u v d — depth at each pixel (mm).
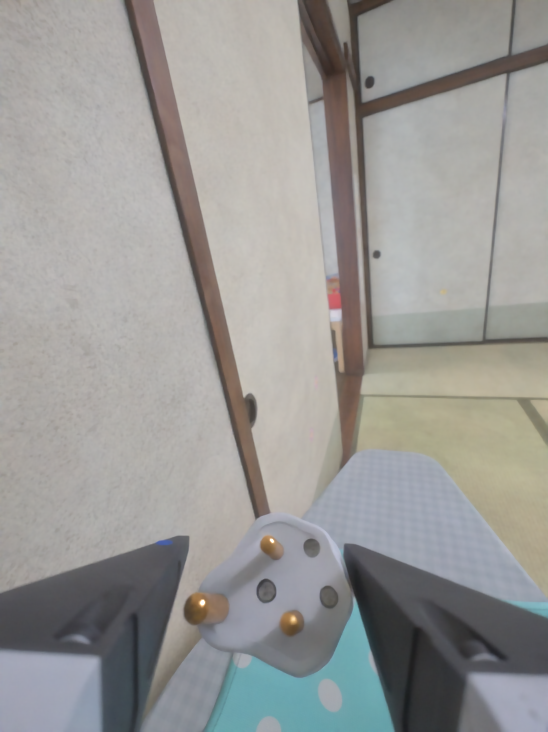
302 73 982
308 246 1012
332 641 85
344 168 1867
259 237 636
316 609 90
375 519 346
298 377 880
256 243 621
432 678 55
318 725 209
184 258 349
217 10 492
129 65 278
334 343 3145
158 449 306
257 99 638
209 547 386
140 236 288
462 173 2126
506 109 1920
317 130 3449
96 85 246
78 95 232
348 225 1988
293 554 100
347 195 1920
